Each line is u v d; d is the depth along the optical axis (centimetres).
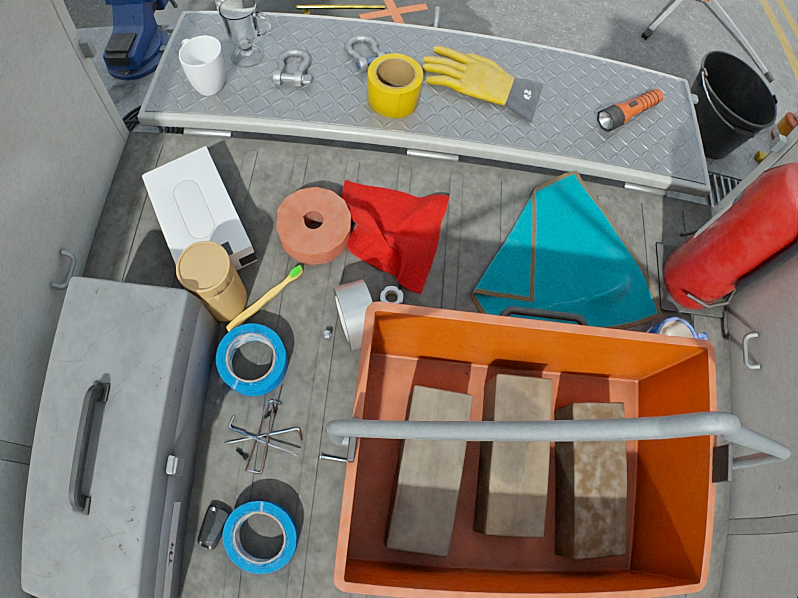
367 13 239.0
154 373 73.6
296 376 93.1
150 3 131.7
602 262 102.6
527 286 100.3
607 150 106.9
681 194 130.8
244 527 84.1
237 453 88.3
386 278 99.7
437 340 81.6
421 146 106.8
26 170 73.6
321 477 87.8
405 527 75.3
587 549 75.0
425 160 108.3
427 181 106.8
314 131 105.6
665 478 77.7
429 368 92.2
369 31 114.1
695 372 74.5
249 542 83.6
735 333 97.0
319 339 95.4
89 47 81.3
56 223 85.3
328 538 84.6
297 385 92.6
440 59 109.3
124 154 106.0
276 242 101.0
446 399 81.7
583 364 86.4
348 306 86.4
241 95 106.7
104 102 94.7
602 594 60.4
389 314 72.5
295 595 80.9
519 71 112.5
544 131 107.4
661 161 107.0
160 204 95.3
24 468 79.1
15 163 70.3
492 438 42.8
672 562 69.6
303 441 89.6
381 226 102.8
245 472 87.1
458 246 102.2
